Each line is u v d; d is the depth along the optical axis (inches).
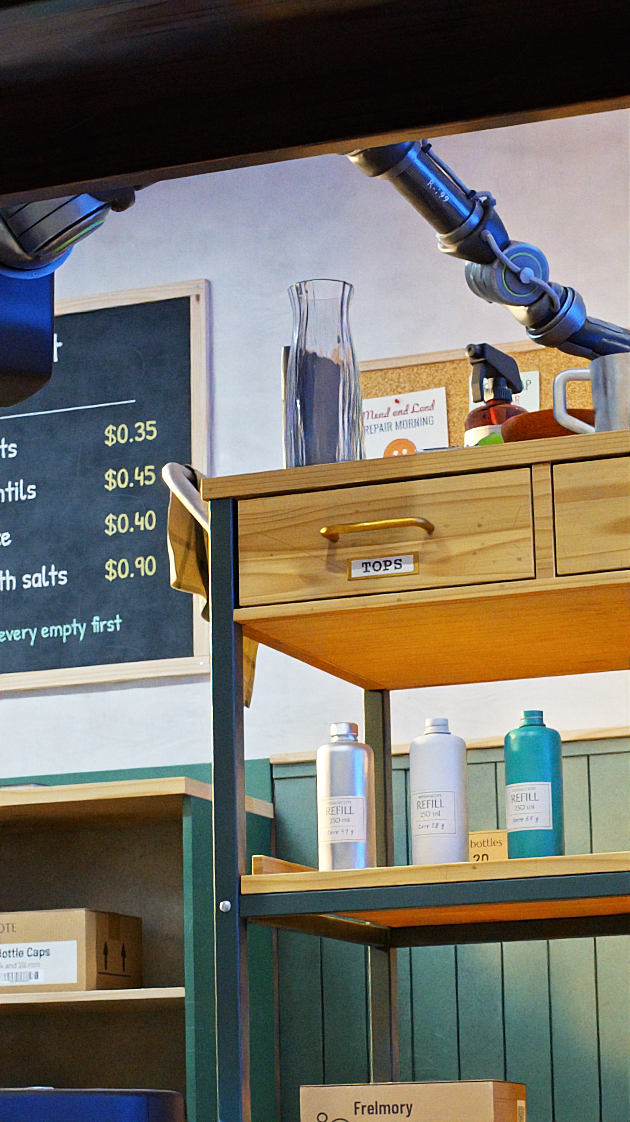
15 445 235.07
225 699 103.30
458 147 225.91
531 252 103.74
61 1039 221.81
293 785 219.57
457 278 223.59
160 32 57.34
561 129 222.84
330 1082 213.43
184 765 223.12
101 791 206.43
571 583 99.25
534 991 208.90
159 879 221.45
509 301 103.79
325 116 59.56
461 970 211.37
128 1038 219.67
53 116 61.84
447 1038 210.70
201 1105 200.80
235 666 103.58
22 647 230.92
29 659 230.45
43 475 233.47
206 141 60.52
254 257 230.81
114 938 213.15
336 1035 214.03
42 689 230.02
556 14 56.78
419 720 217.19
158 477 229.39
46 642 230.18
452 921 114.86
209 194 233.62
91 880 223.65
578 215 220.79
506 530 100.62
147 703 226.19
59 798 207.61
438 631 107.01
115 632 227.99
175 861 221.25
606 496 99.46
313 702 220.81
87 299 234.89
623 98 57.13
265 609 103.48
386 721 119.06
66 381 234.49
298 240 229.61
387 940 116.71
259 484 104.42
